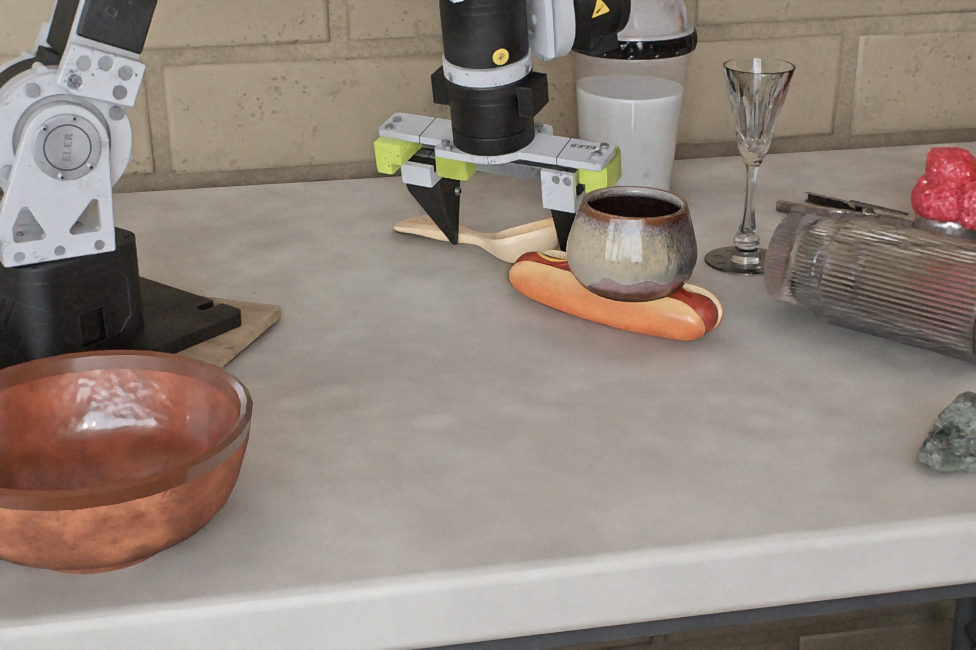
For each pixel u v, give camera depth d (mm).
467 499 732
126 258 854
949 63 1331
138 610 645
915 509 722
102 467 733
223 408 717
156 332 876
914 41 1316
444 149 970
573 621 689
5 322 836
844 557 706
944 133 1359
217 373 720
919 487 742
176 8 1177
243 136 1227
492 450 779
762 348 902
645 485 744
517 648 730
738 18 1274
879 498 732
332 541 695
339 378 863
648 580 689
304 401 834
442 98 966
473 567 675
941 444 750
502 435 795
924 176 1050
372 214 1139
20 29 1159
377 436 795
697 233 1098
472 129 950
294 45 1210
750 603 706
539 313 954
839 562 707
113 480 728
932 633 1580
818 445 784
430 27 1223
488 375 866
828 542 703
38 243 814
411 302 972
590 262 879
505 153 957
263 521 712
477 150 957
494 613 678
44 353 829
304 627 661
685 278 890
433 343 910
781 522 711
